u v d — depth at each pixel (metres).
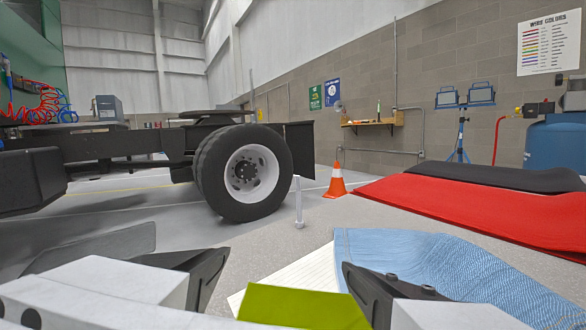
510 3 1.702
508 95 1.846
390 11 2.813
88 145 1.662
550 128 1.015
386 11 2.863
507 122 1.883
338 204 0.439
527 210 0.321
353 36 3.422
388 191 0.470
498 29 1.820
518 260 0.218
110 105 1.880
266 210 1.947
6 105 1.311
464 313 0.059
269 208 1.967
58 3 2.227
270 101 6.075
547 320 0.112
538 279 0.186
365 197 0.465
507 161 1.922
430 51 2.390
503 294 0.139
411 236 0.285
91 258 0.064
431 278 0.190
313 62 4.241
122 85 10.822
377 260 0.243
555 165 1.006
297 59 4.864
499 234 0.266
